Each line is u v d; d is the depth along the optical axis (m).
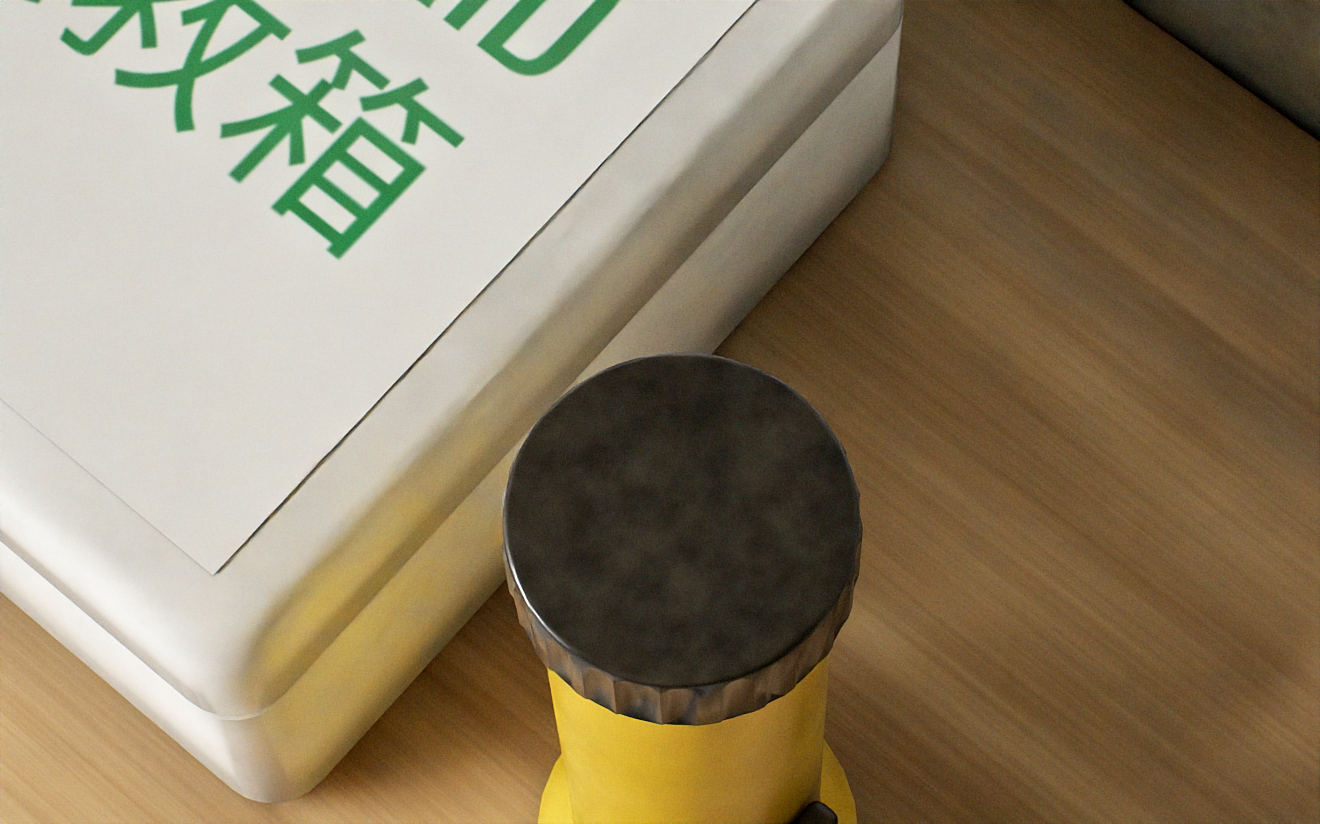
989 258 0.715
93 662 0.670
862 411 0.703
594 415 0.494
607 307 0.629
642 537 0.487
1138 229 0.717
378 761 0.678
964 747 0.677
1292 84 0.719
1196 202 0.719
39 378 0.613
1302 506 0.694
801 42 0.636
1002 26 0.735
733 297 0.689
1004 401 0.703
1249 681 0.681
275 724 0.629
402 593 0.638
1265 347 0.706
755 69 0.633
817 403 0.704
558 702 0.537
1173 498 0.695
